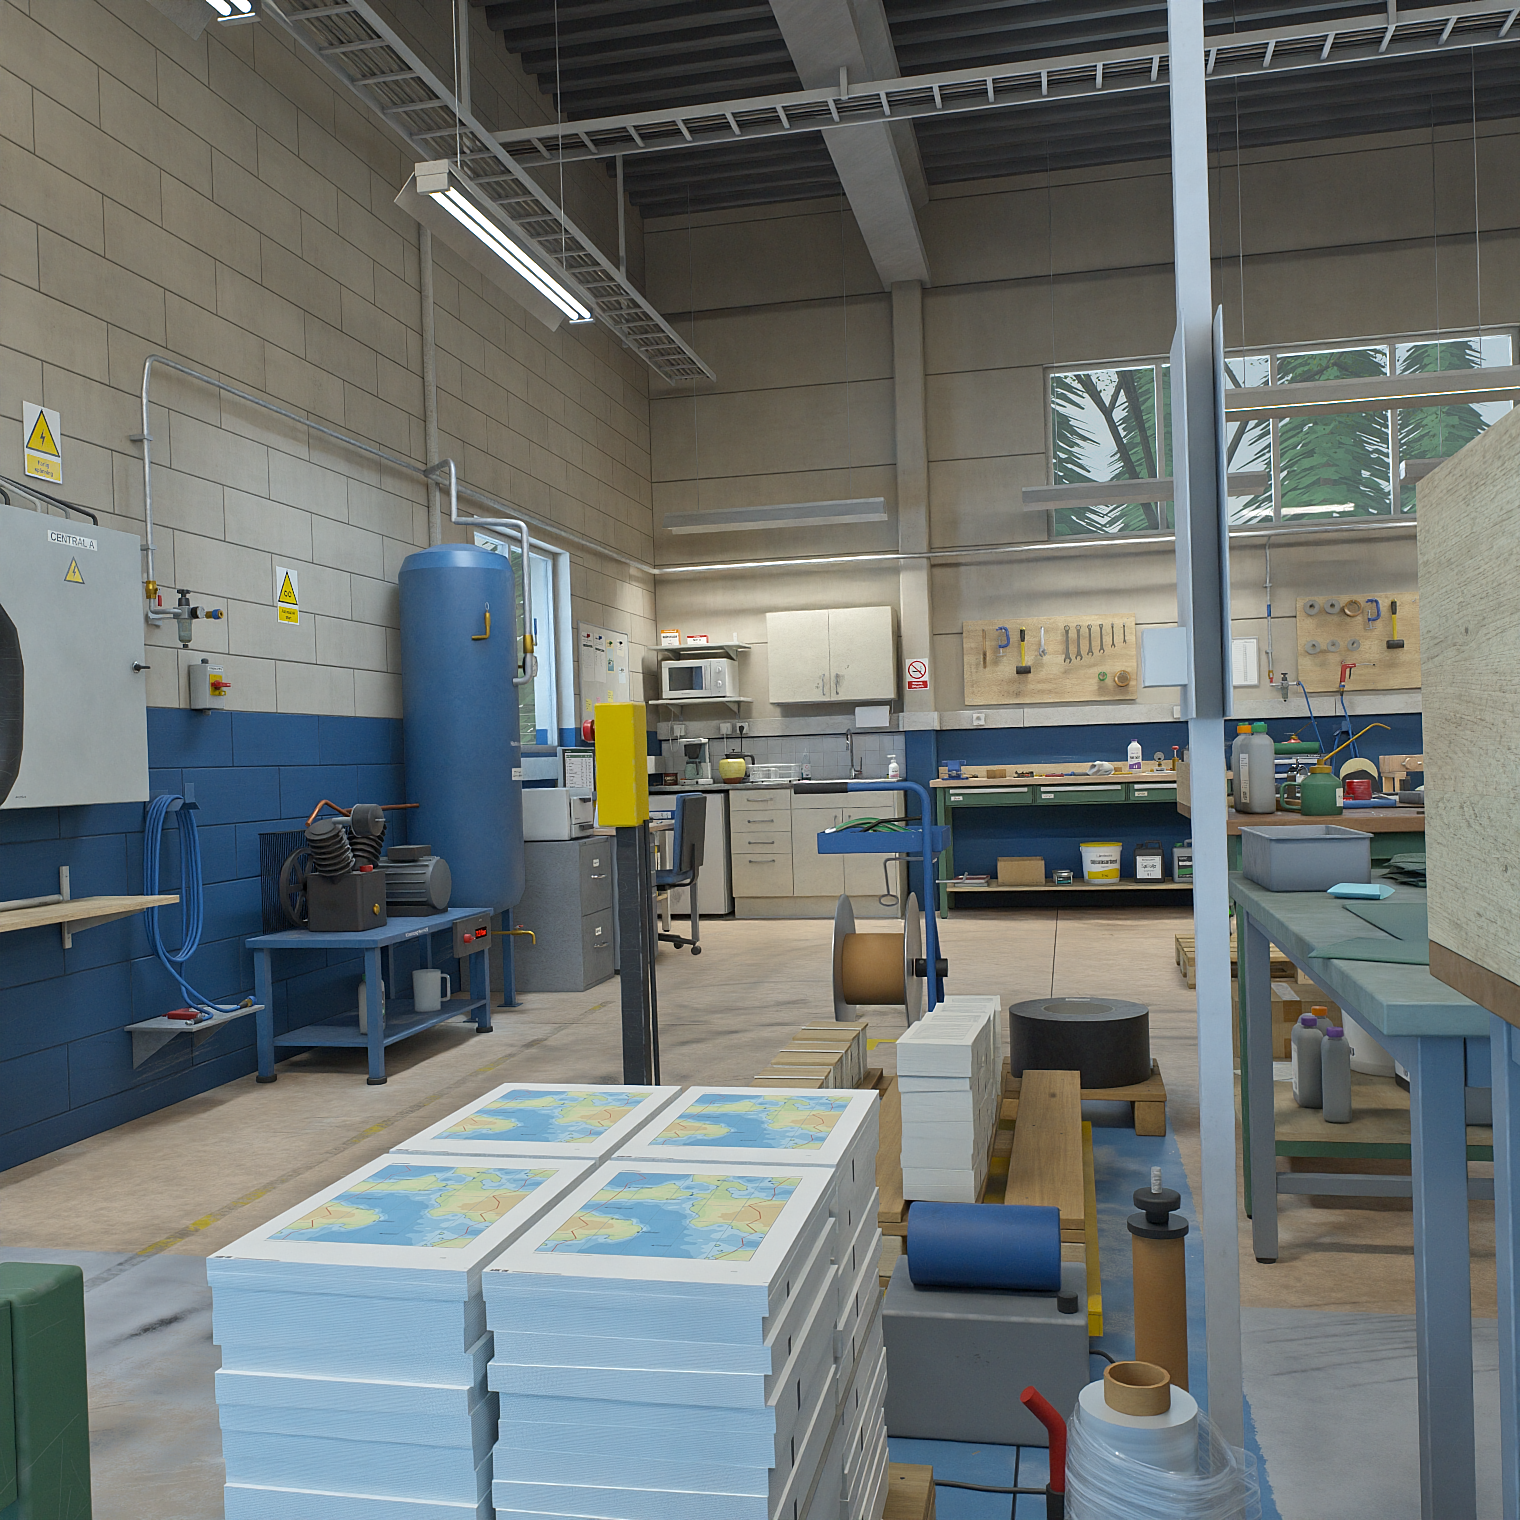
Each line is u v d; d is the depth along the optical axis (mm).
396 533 6344
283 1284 1227
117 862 4425
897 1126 3197
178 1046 4698
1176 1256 1602
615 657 9335
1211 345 1809
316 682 5631
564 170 8671
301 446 5571
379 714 6138
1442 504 1219
